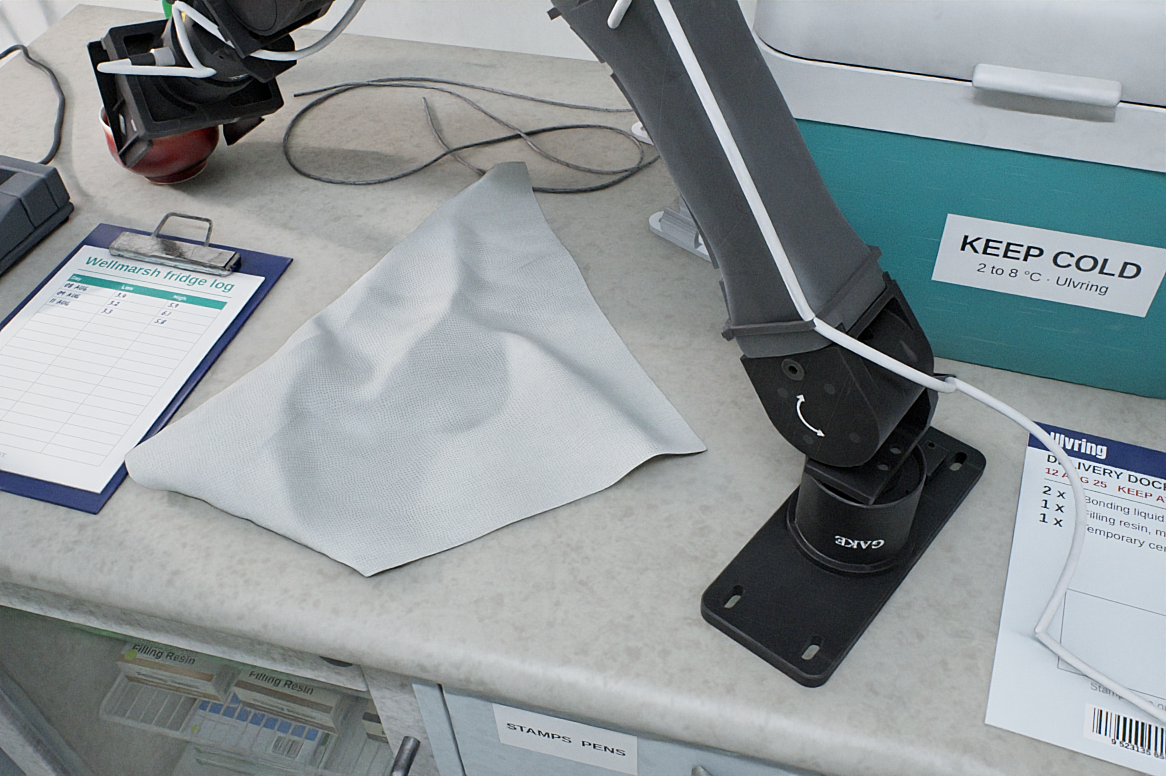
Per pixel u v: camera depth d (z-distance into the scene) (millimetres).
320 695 1102
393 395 668
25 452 658
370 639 572
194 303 748
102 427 670
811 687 541
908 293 666
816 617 558
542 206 821
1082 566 585
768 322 494
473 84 939
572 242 791
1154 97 531
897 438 552
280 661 750
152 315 741
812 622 556
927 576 585
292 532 604
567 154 868
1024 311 649
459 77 954
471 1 956
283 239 802
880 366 499
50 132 910
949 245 631
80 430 669
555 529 613
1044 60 536
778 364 511
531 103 921
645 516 618
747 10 897
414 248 762
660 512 620
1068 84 531
